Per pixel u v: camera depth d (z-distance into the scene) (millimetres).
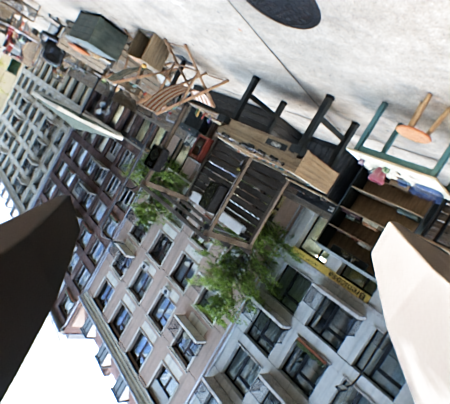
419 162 4623
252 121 6453
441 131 3308
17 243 55
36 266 62
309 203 7004
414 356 64
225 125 4778
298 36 2940
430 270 59
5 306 56
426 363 61
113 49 6574
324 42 2805
